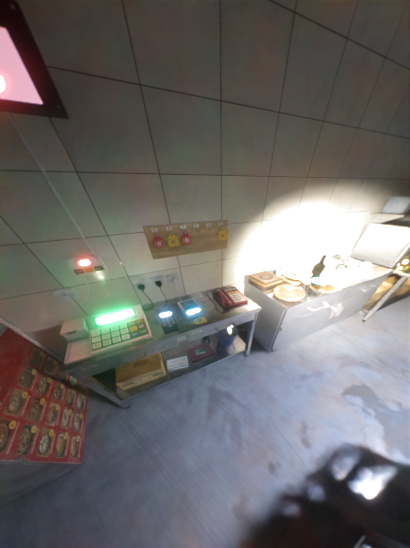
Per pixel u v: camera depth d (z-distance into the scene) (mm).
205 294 1293
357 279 1410
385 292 2086
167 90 619
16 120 526
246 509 856
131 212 807
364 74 860
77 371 802
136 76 570
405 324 2003
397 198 1686
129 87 578
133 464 1002
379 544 641
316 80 790
